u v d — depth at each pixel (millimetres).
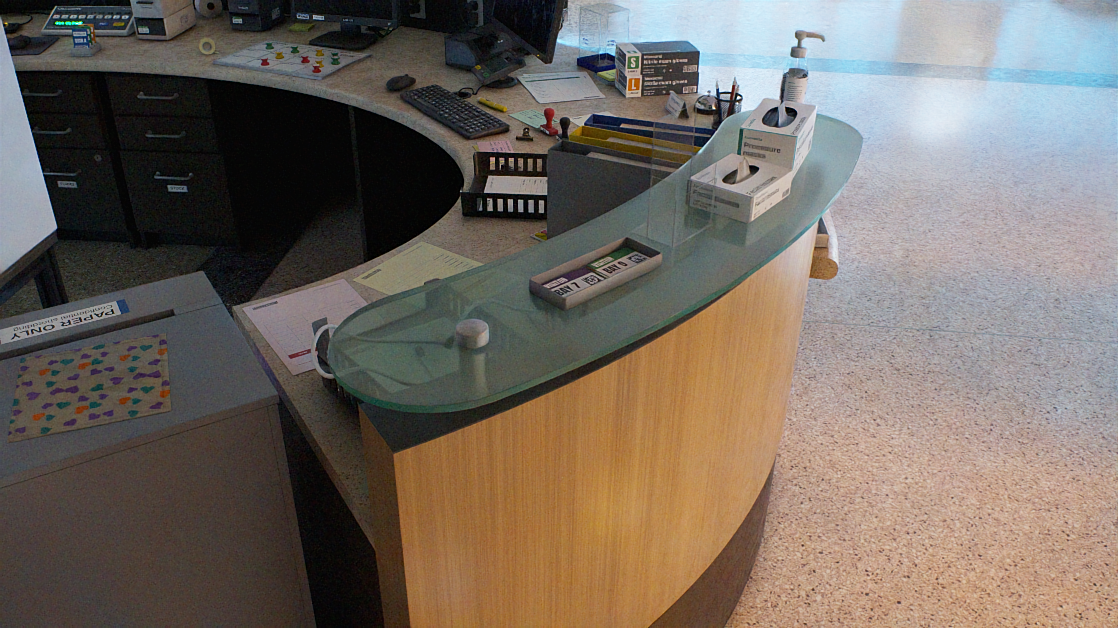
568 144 1915
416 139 3626
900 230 3972
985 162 4629
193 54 3387
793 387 3005
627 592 1657
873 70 5887
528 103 2965
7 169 1988
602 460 1438
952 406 2928
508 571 1406
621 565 1604
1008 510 2532
